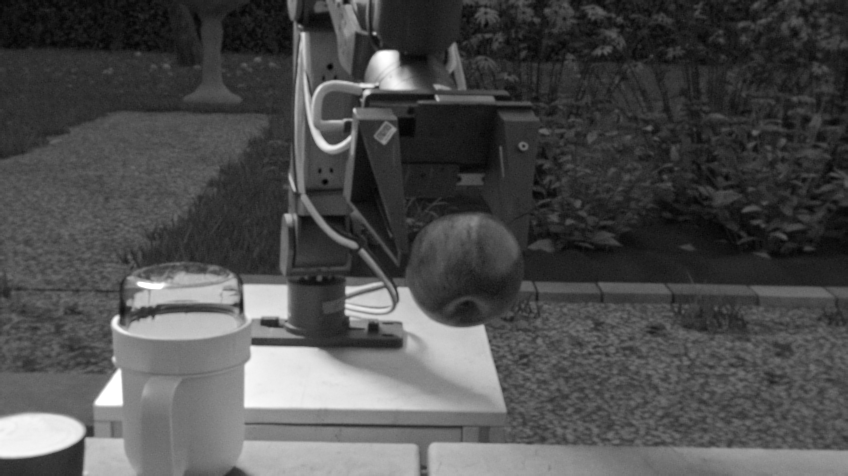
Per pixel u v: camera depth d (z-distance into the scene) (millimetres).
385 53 882
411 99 808
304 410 1107
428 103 796
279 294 1506
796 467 986
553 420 2400
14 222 4160
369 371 1215
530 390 2576
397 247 752
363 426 1115
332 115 1215
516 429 2346
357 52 916
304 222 1258
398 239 751
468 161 830
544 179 3871
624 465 981
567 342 2934
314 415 1108
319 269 1304
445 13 838
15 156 5676
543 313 3190
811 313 3261
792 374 2732
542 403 2497
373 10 940
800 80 4469
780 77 4148
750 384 2654
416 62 861
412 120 818
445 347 1302
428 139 814
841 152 4408
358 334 1307
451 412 1111
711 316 3113
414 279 742
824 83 4272
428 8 830
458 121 809
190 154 5890
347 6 946
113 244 3856
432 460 984
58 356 2725
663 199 4052
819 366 2796
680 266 3561
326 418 1109
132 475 940
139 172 5302
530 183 783
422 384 1179
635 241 3788
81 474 862
